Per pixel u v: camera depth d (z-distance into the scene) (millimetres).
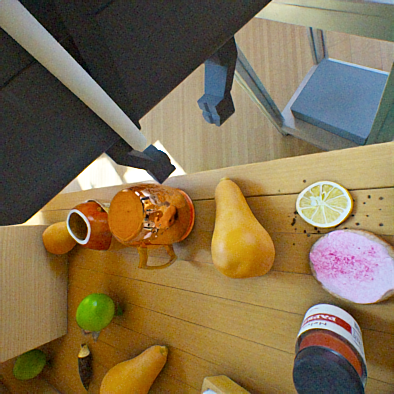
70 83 67
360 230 208
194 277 316
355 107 748
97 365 431
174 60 97
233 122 1277
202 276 308
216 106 137
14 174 81
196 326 309
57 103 79
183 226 295
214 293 296
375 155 209
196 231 318
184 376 316
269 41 1184
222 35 106
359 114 741
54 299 485
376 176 207
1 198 81
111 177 1906
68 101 80
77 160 92
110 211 282
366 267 200
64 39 72
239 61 583
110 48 81
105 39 78
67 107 81
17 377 482
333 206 223
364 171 213
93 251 460
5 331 413
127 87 90
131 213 259
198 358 305
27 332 440
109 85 82
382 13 208
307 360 145
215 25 101
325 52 860
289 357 241
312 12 256
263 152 1168
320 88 812
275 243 256
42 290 468
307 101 834
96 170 2041
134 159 118
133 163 119
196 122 1427
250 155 1208
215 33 103
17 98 71
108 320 366
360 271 202
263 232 226
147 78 94
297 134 951
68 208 529
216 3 97
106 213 351
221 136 1317
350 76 761
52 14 69
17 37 56
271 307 254
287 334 243
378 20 219
